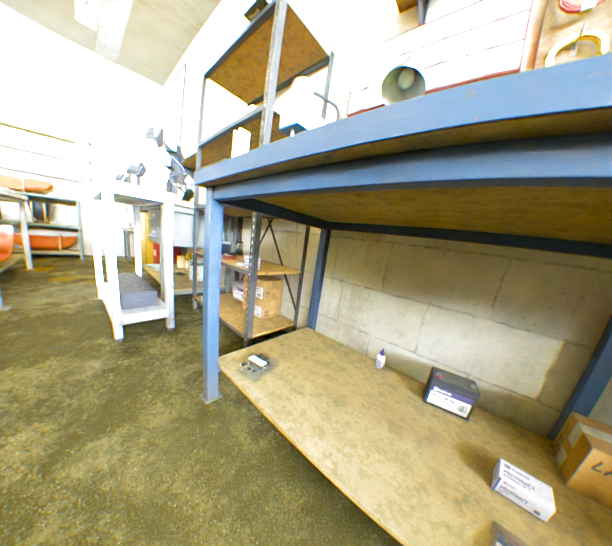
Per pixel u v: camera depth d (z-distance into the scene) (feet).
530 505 1.192
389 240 3.142
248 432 2.210
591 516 1.152
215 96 6.483
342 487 1.350
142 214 8.827
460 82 1.958
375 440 1.746
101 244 10.596
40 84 7.242
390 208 1.868
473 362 2.531
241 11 5.232
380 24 2.858
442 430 1.926
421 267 2.871
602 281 1.726
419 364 2.988
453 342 2.672
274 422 1.829
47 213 8.080
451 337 2.685
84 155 9.114
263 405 1.975
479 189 1.055
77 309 4.272
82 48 7.833
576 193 0.836
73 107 8.285
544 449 1.739
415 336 3.000
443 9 2.308
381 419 1.996
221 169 1.593
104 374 2.620
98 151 9.481
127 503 1.360
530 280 2.110
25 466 1.367
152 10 6.280
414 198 1.438
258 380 2.327
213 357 2.453
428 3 2.396
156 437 1.947
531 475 1.477
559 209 1.075
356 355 3.228
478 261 2.424
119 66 9.034
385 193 1.437
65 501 1.248
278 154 1.138
